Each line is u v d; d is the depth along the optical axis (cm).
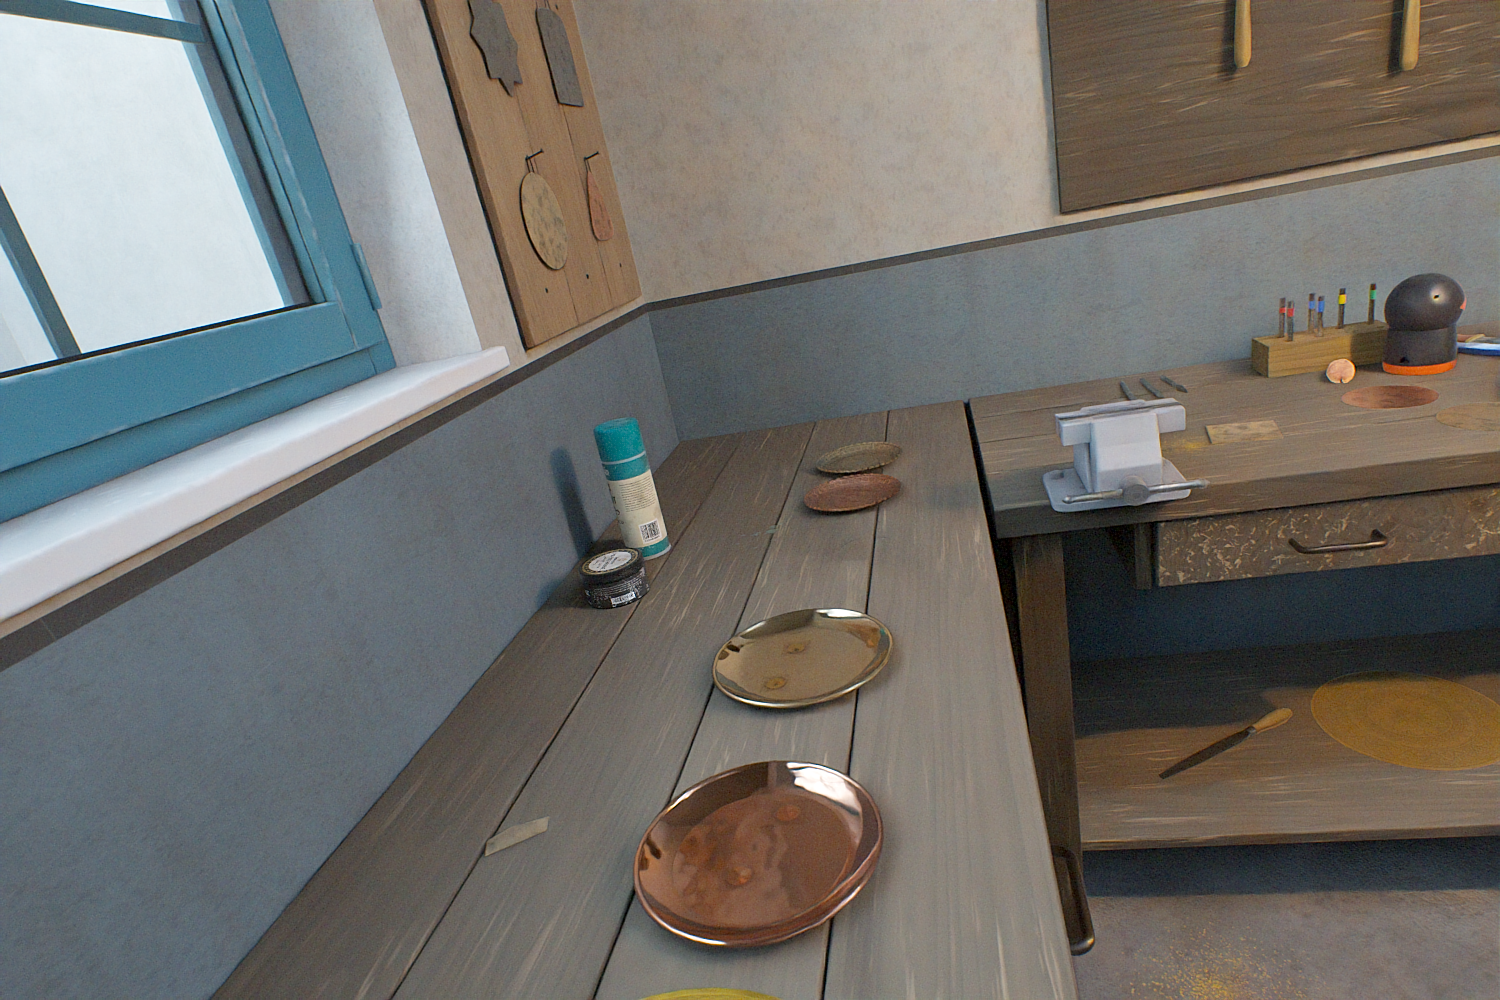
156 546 61.5
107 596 57.4
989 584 95.8
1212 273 154.3
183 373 77.2
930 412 166.2
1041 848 58.5
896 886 58.0
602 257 148.0
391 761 83.5
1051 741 131.7
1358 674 163.0
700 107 157.4
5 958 48.8
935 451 143.3
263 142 92.9
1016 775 65.9
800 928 54.3
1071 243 156.3
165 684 60.9
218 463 68.7
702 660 92.8
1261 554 112.5
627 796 73.1
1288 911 143.5
